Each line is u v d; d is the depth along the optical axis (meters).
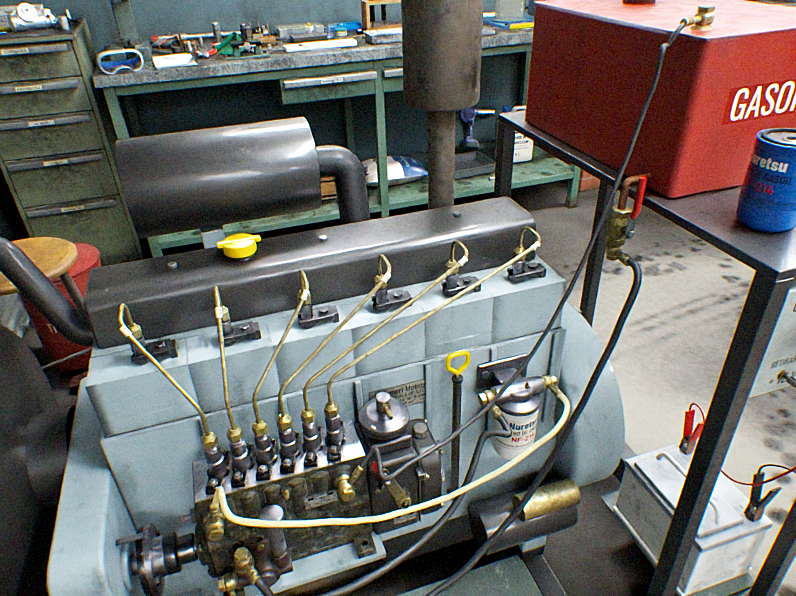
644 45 0.872
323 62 2.408
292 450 0.882
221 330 0.811
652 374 2.062
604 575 1.455
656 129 0.883
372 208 2.837
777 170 0.744
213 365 0.900
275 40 2.580
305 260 0.977
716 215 0.843
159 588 0.897
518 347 1.076
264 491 0.865
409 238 1.026
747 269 2.619
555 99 1.114
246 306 0.967
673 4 1.020
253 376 0.934
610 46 0.942
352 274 1.003
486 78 3.388
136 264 0.982
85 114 2.416
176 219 1.016
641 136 0.916
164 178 0.977
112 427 0.899
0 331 1.034
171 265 0.960
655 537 1.328
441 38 1.051
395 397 1.041
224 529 0.875
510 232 1.067
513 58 3.379
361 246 1.007
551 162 3.237
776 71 0.829
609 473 1.247
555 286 1.042
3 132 2.380
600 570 1.466
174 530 1.029
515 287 1.031
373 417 0.901
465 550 1.523
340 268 0.992
